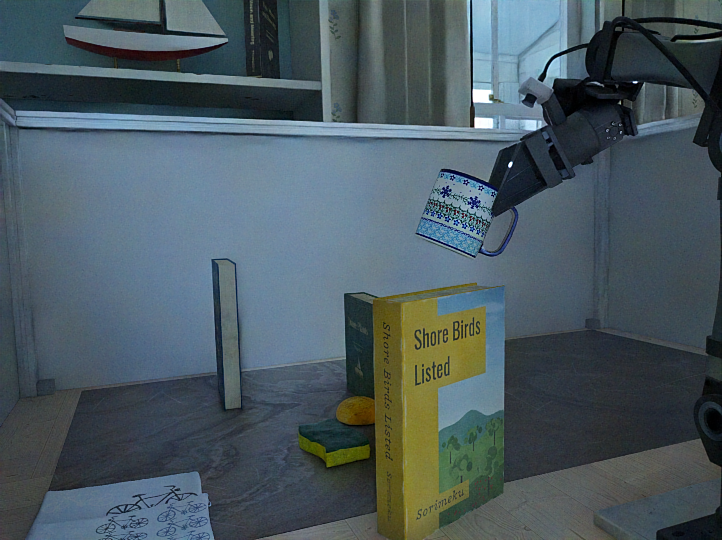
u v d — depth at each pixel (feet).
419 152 4.727
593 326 5.414
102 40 4.277
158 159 3.999
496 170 2.621
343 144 4.483
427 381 1.916
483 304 2.092
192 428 3.068
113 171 3.900
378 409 1.936
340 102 5.594
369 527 2.041
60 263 3.822
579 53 6.943
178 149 4.042
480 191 2.369
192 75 4.195
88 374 3.933
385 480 1.940
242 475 2.480
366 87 5.214
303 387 3.770
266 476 2.464
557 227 5.295
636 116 6.349
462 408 2.050
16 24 4.534
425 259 4.818
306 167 4.388
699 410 1.864
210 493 2.322
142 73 4.071
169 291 4.087
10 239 3.622
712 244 4.434
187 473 2.425
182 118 3.944
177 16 4.516
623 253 5.255
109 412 3.370
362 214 4.583
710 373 1.862
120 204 3.930
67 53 4.678
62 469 2.592
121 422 3.193
